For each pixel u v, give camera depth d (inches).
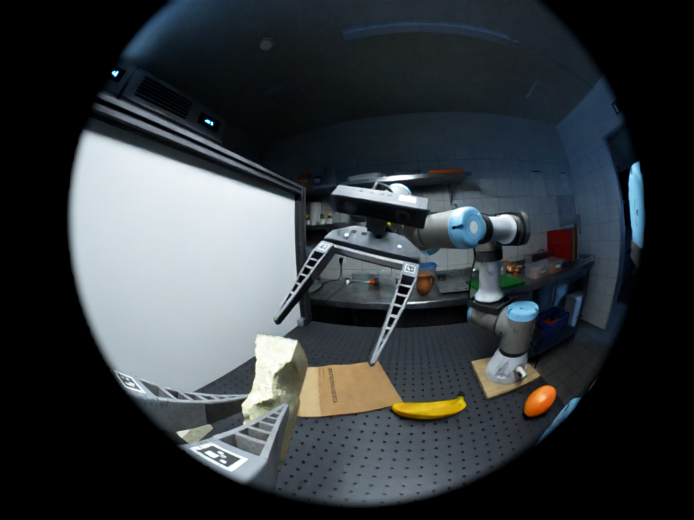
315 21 24.62
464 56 32.31
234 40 22.95
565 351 17.92
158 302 7.60
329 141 74.92
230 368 12.80
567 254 32.28
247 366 14.67
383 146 68.59
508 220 11.05
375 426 7.80
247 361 15.70
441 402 8.48
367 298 43.82
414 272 7.50
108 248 3.32
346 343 23.41
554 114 37.97
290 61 37.40
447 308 56.78
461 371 13.05
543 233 47.68
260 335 4.40
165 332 7.14
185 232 12.09
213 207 15.80
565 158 43.62
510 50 21.82
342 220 69.99
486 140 57.74
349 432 7.17
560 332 25.06
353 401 11.13
